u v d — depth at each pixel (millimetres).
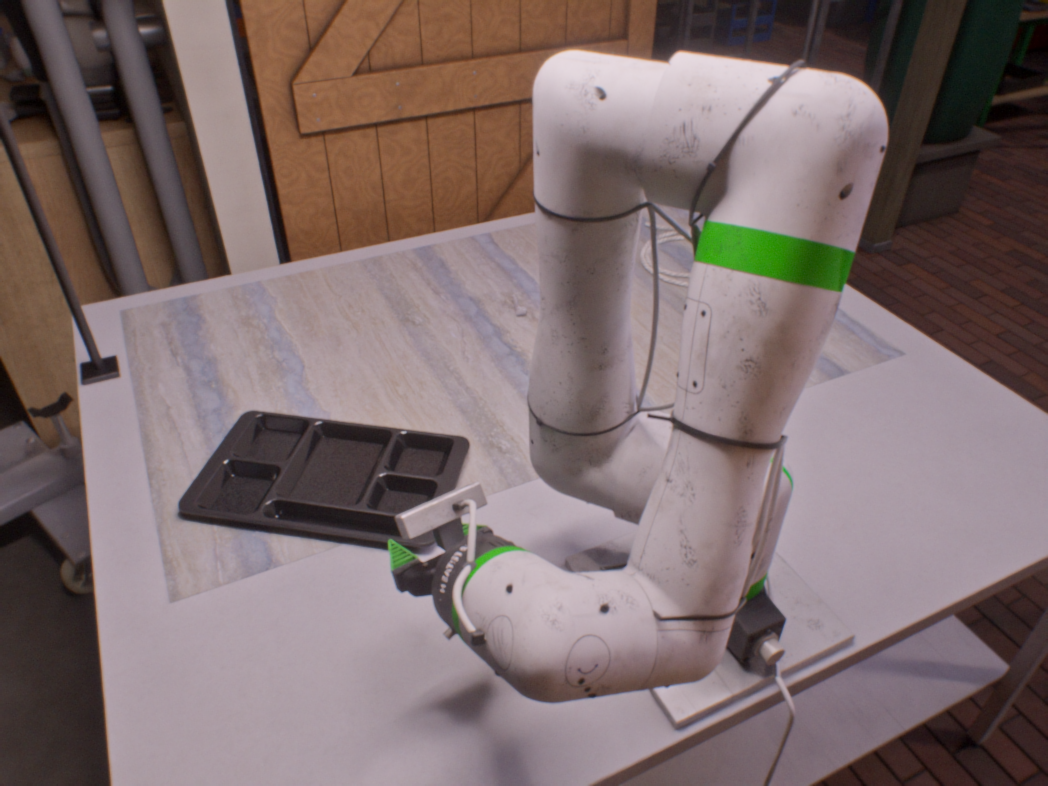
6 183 1856
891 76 3263
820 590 1066
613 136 661
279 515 1152
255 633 1003
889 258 3332
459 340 1512
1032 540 1139
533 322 1563
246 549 1107
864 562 1104
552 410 879
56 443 2273
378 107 1704
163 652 980
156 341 1496
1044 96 4998
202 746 887
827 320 642
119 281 1891
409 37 1672
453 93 1763
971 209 3708
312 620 1019
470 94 1783
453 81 1748
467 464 1246
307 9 1554
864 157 605
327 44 1587
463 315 1580
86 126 1678
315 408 1349
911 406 1374
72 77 1622
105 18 1612
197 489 1165
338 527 1137
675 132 630
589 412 867
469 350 1486
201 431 1299
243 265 1789
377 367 1441
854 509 1182
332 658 976
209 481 1179
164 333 1517
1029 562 1108
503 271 1717
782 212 608
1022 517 1174
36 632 1864
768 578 1027
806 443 1296
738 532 682
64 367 2160
